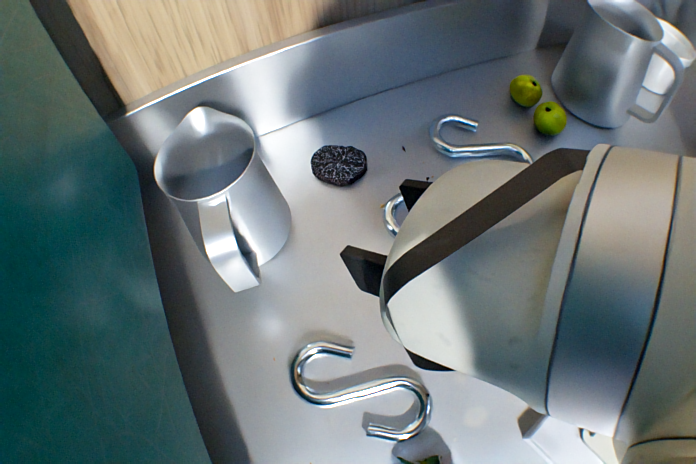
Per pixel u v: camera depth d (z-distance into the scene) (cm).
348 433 27.6
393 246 12.4
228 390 29.4
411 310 11.3
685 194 6.8
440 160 37.1
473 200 11.4
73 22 23.0
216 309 32.3
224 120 28.7
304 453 27.1
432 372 29.1
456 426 27.2
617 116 36.1
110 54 26.9
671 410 6.0
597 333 7.3
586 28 32.0
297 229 35.0
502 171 12.1
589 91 35.4
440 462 25.1
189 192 32.6
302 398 27.9
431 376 29.0
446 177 13.0
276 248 33.3
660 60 35.9
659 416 6.3
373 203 35.6
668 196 7.0
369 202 35.7
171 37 28.4
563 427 24.8
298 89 36.7
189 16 27.6
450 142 38.0
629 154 8.5
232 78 32.6
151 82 30.9
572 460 23.6
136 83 30.3
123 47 27.0
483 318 9.8
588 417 8.1
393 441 26.3
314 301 32.2
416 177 36.5
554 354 8.1
